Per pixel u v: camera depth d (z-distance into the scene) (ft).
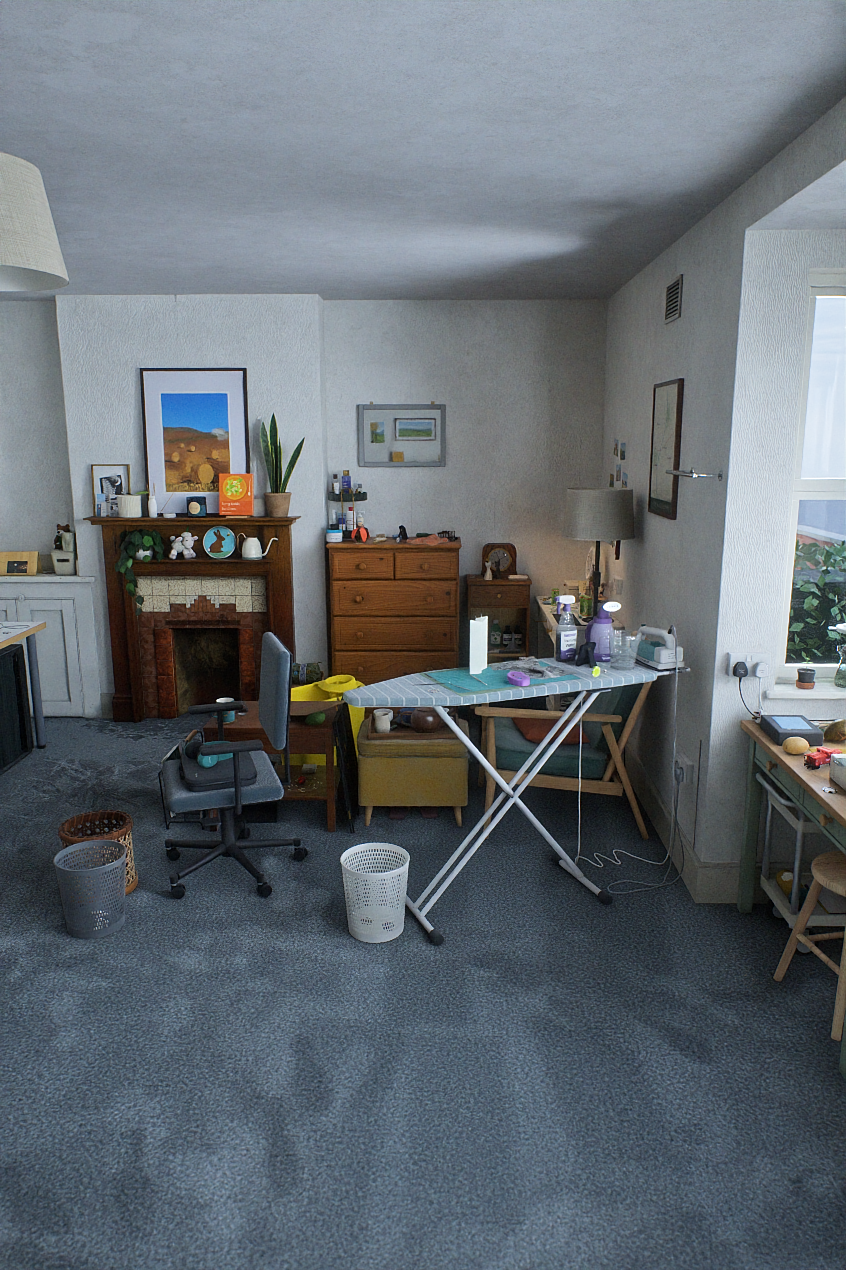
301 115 7.659
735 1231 6.632
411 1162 7.269
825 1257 6.420
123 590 18.085
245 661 18.550
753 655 10.552
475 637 10.751
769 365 9.966
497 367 18.037
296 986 9.612
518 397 18.157
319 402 17.477
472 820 13.794
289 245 12.783
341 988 9.576
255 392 17.453
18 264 5.936
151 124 7.872
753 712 10.834
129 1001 9.359
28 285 6.889
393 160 8.898
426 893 11.030
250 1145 7.447
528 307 17.782
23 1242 6.550
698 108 7.511
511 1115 7.773
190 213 10.968
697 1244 6.525
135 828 13.527
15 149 8.544
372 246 12.857
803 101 7.358
